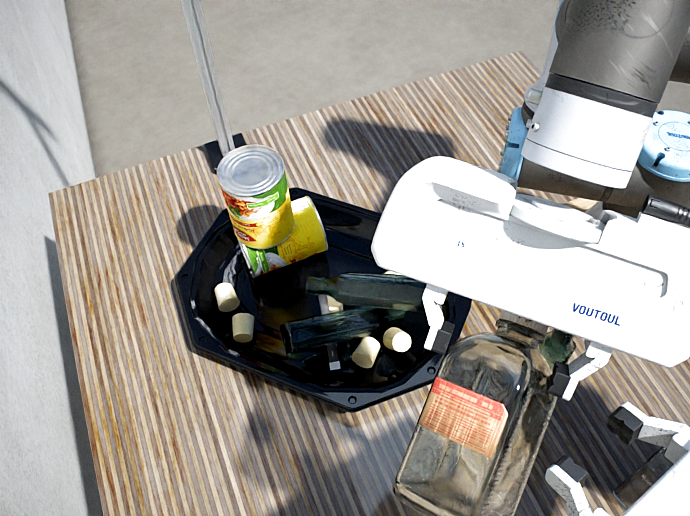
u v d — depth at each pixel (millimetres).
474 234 385
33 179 1191
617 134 335
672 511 330
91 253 878
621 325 371
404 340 740
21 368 822
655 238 354
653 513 330
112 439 723
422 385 719
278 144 982
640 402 721
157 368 773
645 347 370
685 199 674
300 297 819
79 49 2326
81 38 2365
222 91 2148
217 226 859
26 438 761
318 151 970
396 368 751
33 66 1513
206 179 947
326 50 2250
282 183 714
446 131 983
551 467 367
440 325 417
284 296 821
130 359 781
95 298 835
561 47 347
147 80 2201
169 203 924
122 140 2034
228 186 705
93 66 2263
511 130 692
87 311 824
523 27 2282
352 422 724
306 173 945
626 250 359
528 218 361
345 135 987
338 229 873
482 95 1027
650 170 655
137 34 2360
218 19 2388
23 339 865
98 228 903
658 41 318
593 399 726
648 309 364
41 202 1197
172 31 2359
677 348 365
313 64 2208
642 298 364
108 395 755
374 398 709
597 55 327
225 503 678
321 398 714
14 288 895
